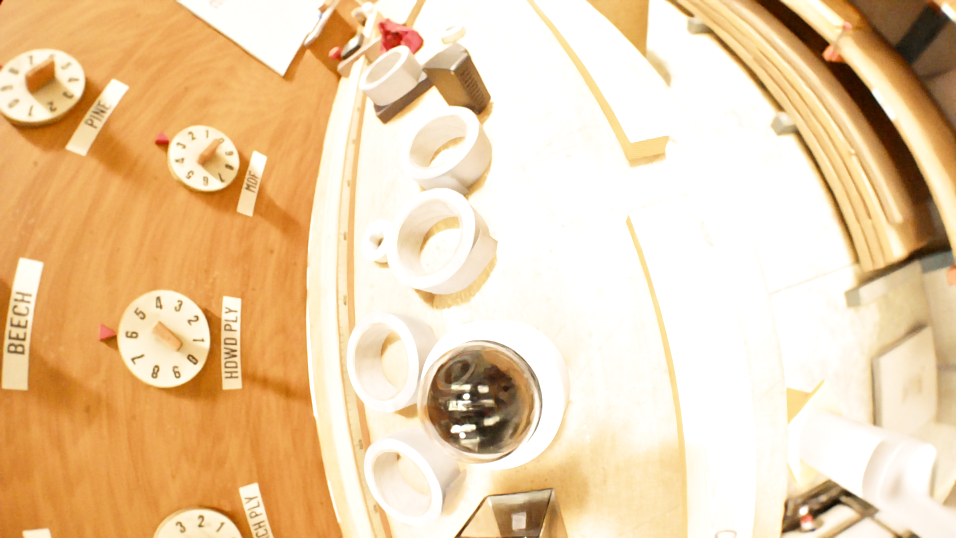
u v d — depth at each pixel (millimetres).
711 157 196
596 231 239
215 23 202
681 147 211
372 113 433
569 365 229
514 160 287
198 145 225
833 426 139
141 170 154
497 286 270
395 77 325
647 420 191
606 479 193
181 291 208
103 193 109
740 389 146
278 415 299
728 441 141
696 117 935
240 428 238
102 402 89
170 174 194
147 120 148
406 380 242
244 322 289
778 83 594
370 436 306
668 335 181
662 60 1033
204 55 207
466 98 292
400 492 253
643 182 225
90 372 85
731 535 113
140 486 94
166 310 181
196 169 226
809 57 388
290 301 373
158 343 164
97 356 96
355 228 379
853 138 329
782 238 711
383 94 350
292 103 408
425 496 257
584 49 240
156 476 116
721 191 189
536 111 287
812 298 613
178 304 196
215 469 185
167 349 173
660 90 225
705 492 138
